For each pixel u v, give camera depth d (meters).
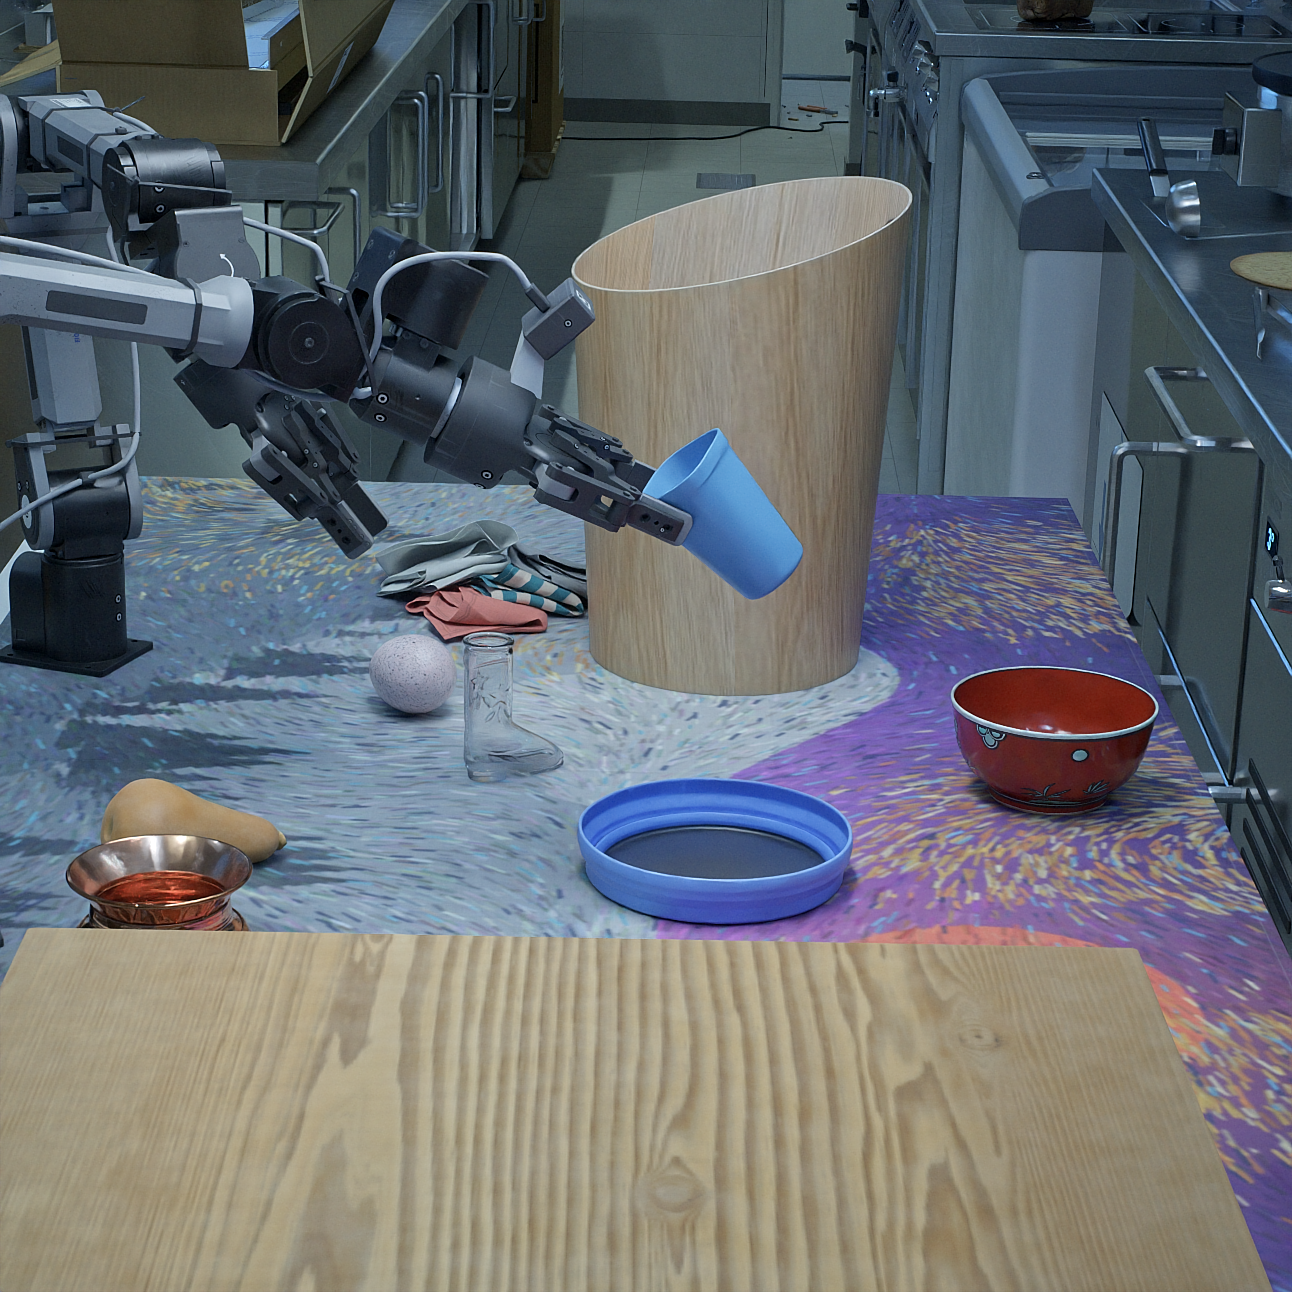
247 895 1.900
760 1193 1.111
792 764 2.148
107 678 2.288
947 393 5.438
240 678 2.296
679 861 1.957
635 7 9.957
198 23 3.806
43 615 2.312
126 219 1.989
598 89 10.048
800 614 2.273
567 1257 1.063
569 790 2.088
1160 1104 1.187
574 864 1.962
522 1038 1.230
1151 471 3.421
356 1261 1.057
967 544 2.690
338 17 4.135
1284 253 3.340
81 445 3.911
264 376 2.004
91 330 1.751
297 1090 1.181
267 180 3.790
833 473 2.243
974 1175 1.128
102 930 1.322
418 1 5.494
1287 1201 1.555
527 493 2.816
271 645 2.373
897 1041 1.236
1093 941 1.864
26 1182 1.105
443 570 2.466
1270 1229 1.527
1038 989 1.287
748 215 2.400
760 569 1.906
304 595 2.499
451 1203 1.098
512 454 1.860
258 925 1.856
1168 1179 1.129
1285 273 3.230
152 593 2.494
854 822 2.044
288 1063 1.203
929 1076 1.206
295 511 2.011
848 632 2.323
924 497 2.836
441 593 2.454
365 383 1.849
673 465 1.943
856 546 2.295
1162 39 5.222
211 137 3.889
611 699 2.271
